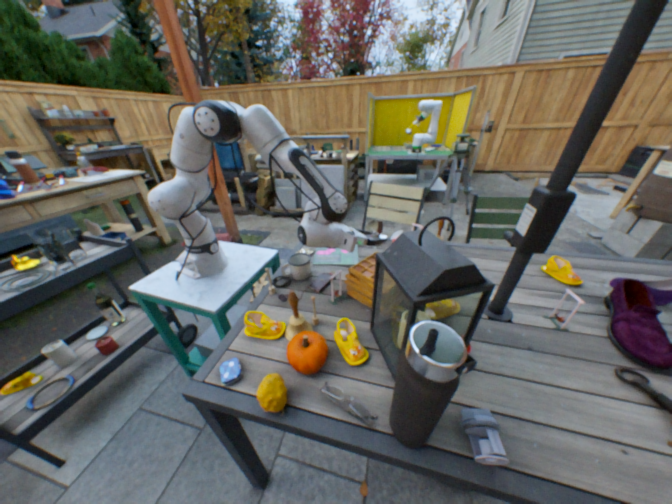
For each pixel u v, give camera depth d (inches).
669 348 21.40
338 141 114.51
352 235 30.10
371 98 148.12
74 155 154.14
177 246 105.95
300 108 224.44
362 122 217.35
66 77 180.07
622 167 186.43
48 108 146.53
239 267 39.07
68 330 64.72
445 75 184.87
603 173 194.96
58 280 35.57
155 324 39.37
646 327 22.87
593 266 35.19
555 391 19.91
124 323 53.93
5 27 157.45
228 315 50.79
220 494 35.49
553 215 20.08
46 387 41.45
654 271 33.70
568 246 95.22
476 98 187.96
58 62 177.02
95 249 45.93
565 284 31.82
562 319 25.56
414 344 12.15
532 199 21.31
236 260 41.04
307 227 28.73
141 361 55.57
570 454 16.30
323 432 17.81
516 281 24.79
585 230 107.13
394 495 34.78
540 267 35.41
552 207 19.79
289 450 39.80
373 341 24.77
